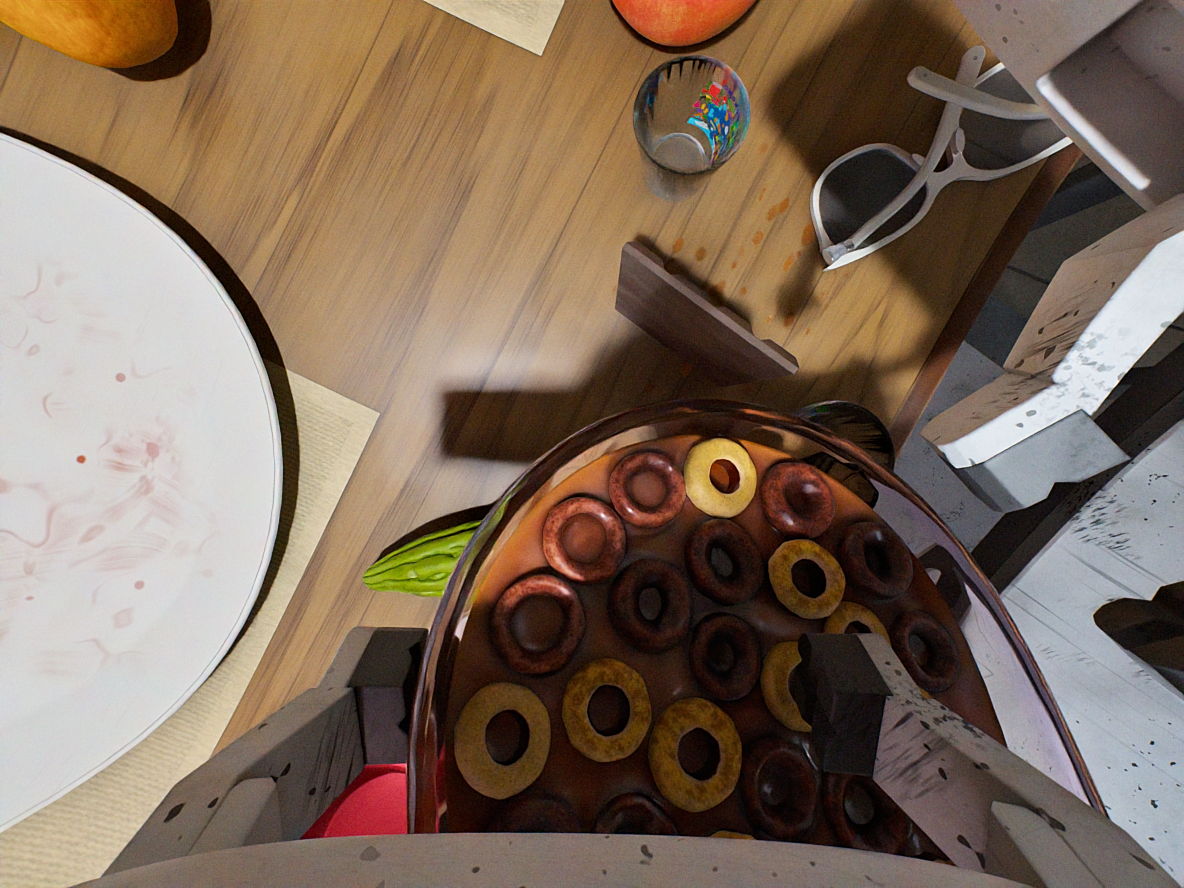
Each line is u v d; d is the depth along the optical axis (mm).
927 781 102
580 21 322
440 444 327
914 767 104
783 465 151
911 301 317
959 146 307
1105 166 111
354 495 329
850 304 318
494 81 324
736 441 153
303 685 330
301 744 100
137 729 313
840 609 141
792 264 319
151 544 324
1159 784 324
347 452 328
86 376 324
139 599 325
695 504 143
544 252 324
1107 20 94
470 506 326
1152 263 93
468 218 325
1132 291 94
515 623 122
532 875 71
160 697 314
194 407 323
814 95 318
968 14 112
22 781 318
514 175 324
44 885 334
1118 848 87
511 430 325
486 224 325
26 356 325
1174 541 323
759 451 154
